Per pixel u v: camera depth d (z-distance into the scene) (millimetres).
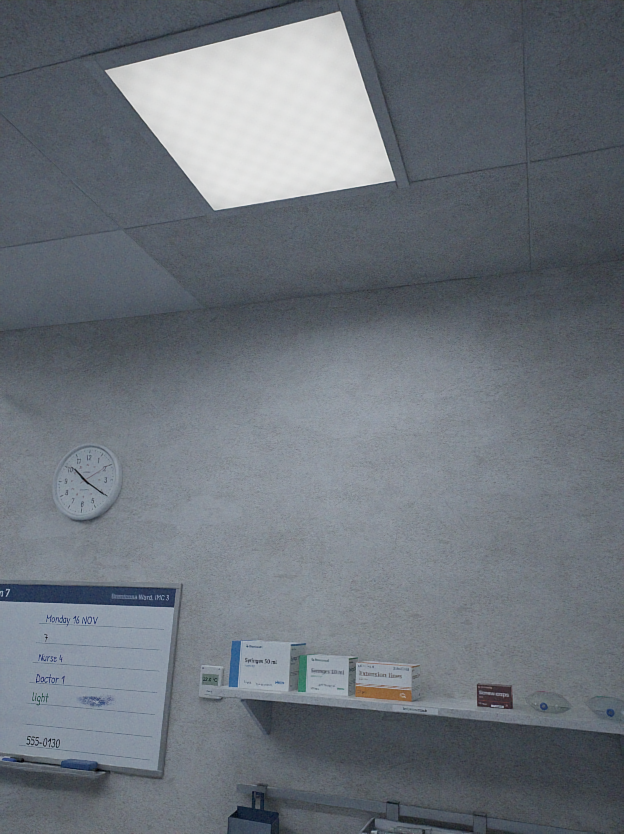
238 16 1394
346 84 1533
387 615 2135
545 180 1844
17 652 2512
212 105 1614
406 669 1881
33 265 2429
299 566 2273
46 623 2508
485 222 2044
